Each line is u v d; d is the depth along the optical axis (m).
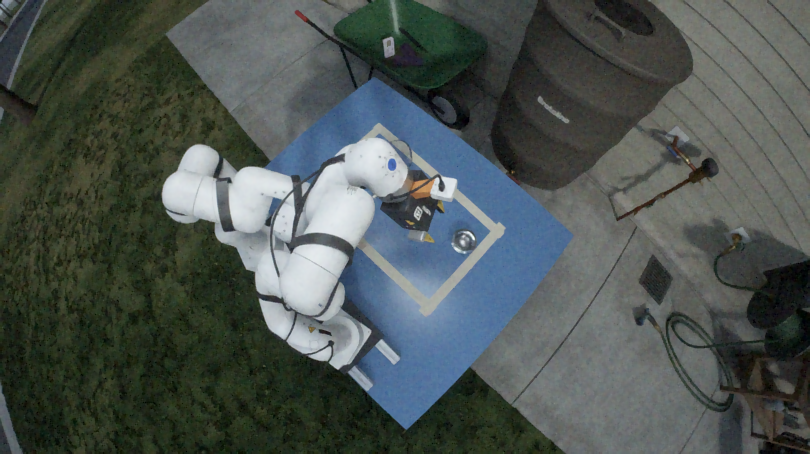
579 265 1.630
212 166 0.533
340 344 0.640
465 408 1.425
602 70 0.643
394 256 0.949
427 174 1.028
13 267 1.805
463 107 1.651
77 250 1.794
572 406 1.387
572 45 0.658
